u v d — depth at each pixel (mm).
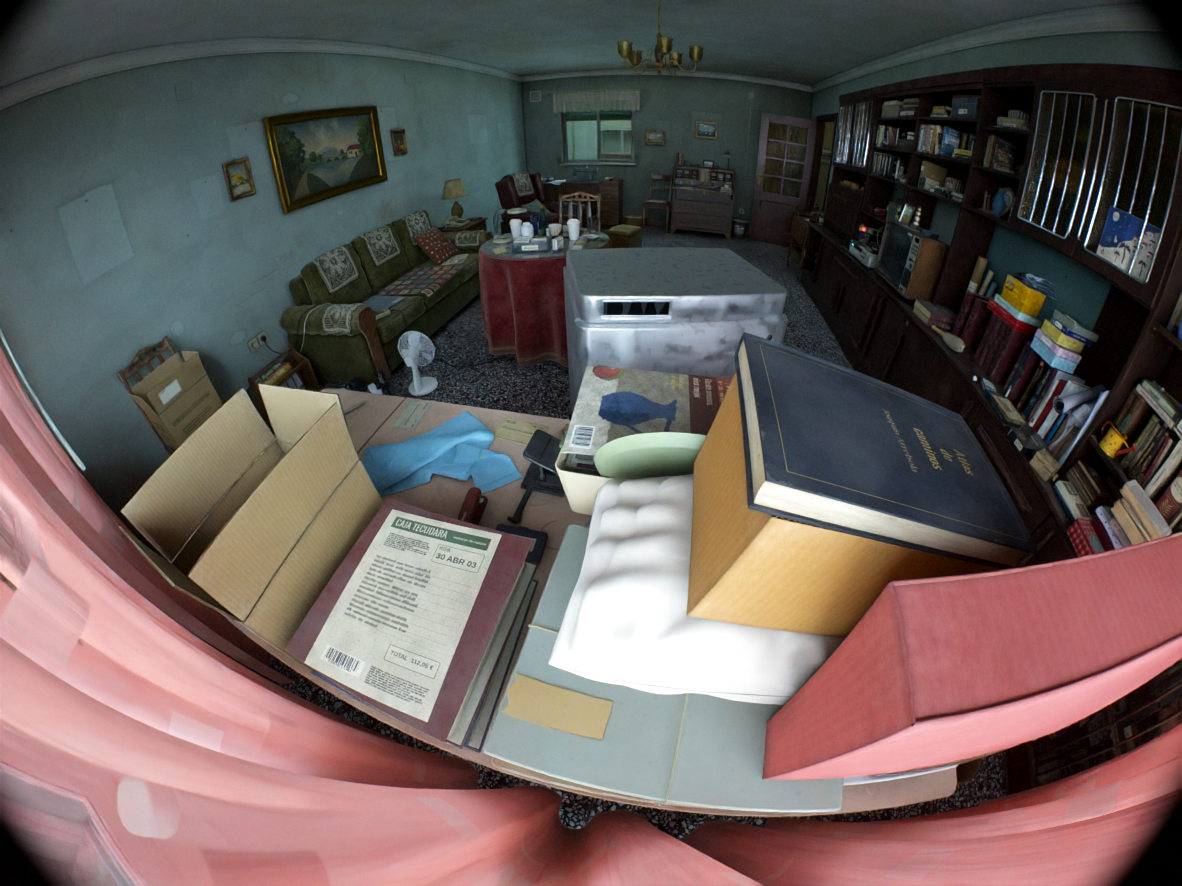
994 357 1225
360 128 2526
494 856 266
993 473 214
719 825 686
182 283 1518
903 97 1714
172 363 1446
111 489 1193
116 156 839
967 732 105
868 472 191
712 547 270
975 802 544
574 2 1954
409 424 1051
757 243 5431
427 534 596
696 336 1192
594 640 311
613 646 303
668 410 634
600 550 367
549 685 389
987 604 111
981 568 182
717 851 519
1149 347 400
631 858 279
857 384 268
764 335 1233
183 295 1545
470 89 3837
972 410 1219
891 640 125
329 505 559
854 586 216
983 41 865
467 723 433
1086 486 656
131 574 539
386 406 1123
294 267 2360
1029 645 87
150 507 404
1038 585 103
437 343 3025
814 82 3675
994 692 83
